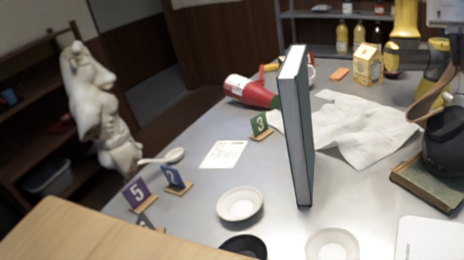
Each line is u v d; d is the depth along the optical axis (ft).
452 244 1.448
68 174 4.952
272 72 3.574
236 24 8.597
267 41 8.876
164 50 12.375
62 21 4.586
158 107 9.170
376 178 1.938
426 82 2.698
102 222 0.487
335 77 3.269
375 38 7.293
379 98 2.923
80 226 0.475
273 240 1.534
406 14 2.223
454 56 1.525
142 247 0.448
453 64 1.549
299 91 1.212
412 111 1.933
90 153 5.763
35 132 4.627
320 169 2.007
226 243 1.425
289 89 1.192
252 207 1.694
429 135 1.736
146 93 10.347
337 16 6.852
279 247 1.499
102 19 8.536
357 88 3.123
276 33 8.622
